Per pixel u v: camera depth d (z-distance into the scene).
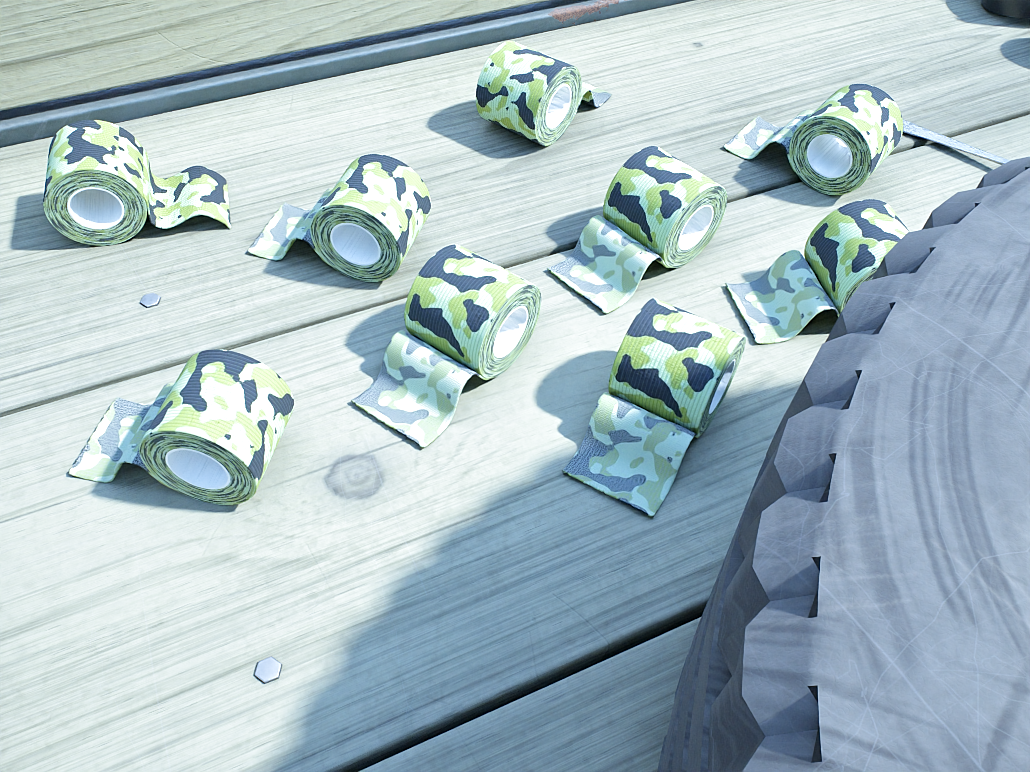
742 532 0.259
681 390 0.449
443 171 0.624
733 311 0.544
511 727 0.380
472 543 0.436
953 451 0.225
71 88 0.626
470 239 0.579
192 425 0.406
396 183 0.530
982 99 0.704
